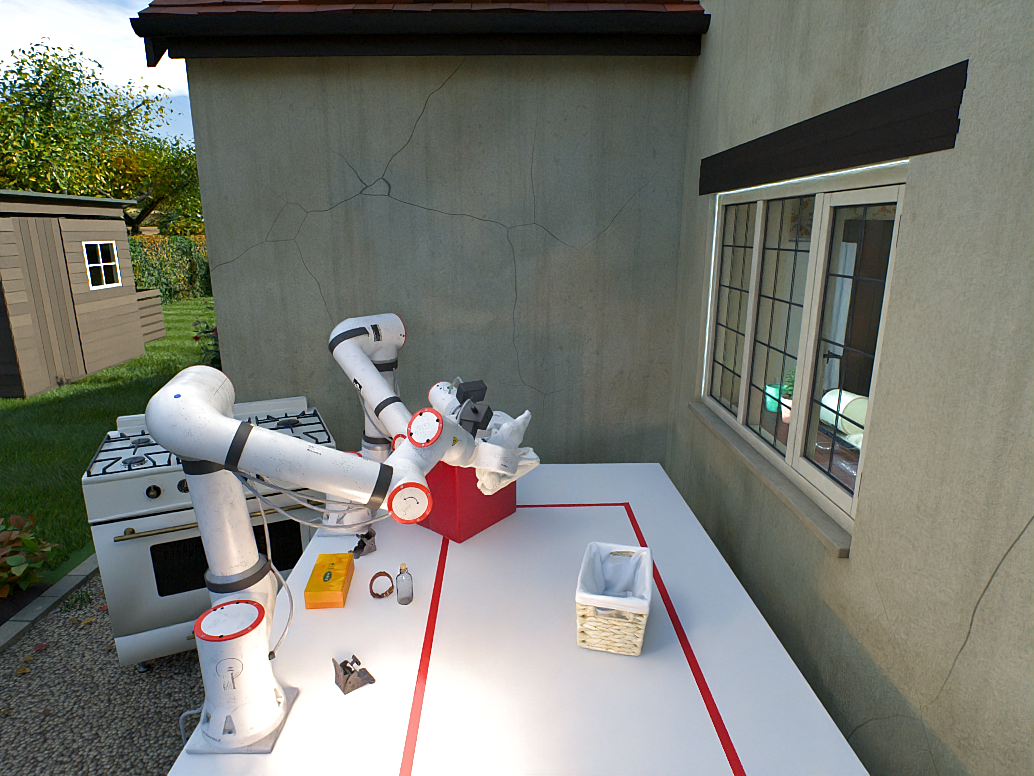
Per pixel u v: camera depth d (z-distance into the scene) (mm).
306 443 1012
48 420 5696
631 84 2718
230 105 2730
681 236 2867
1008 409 965
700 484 2592
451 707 1147
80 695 2305
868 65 1342
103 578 2215
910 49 1196
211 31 2434
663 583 1554
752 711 1133
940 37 1110
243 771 1005
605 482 2185
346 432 3136
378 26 2427
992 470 999
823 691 1552
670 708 1142
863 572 1377
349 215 2858
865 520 1370
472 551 1714
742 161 2090
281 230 2874
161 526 2263
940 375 1124
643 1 2585
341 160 2795
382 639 1341
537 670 1245
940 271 1122
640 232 2886
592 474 2257
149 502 2229
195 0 2569
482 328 3000
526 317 2987
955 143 1078
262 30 2434
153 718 2200
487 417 1289
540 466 2336
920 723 1174
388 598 1493
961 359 1070
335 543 1758
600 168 2810
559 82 2715
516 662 1269
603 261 2920
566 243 2897
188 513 2295
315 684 1205
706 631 1365
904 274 1228
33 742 2082
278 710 1091
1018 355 945
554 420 3125
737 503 2163
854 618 1412
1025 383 932
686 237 2785
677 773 1002
